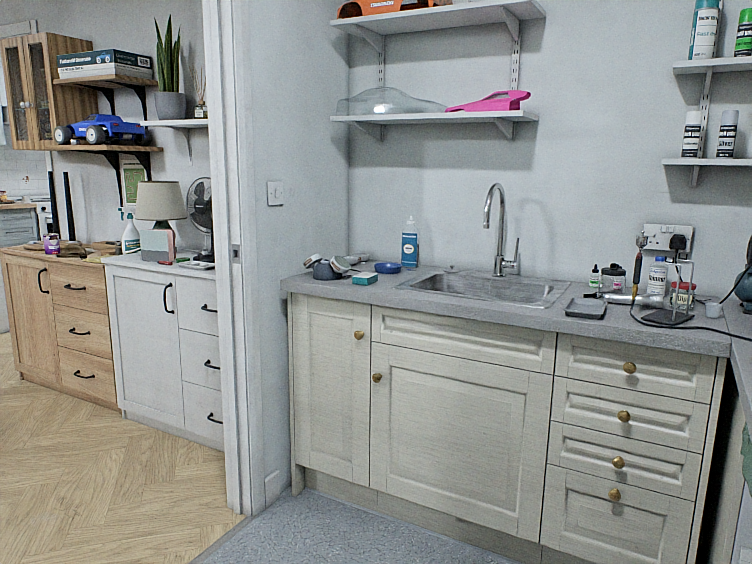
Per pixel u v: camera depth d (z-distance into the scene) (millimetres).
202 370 2478
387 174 2342
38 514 2093
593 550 1662
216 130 1815
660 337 1429
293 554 1900
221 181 1844
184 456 2518
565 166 1994
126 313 2678
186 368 2528
